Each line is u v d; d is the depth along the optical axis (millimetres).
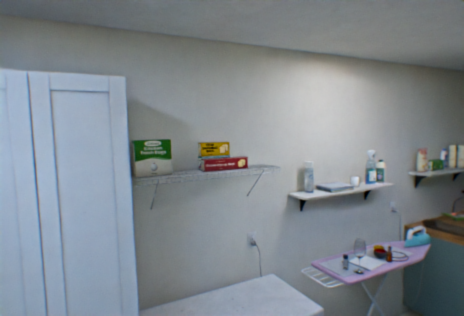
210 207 2087
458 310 2676
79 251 1214
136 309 1323
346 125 2625
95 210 1232
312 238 2526
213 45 2025
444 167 3208
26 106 1099
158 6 1464
